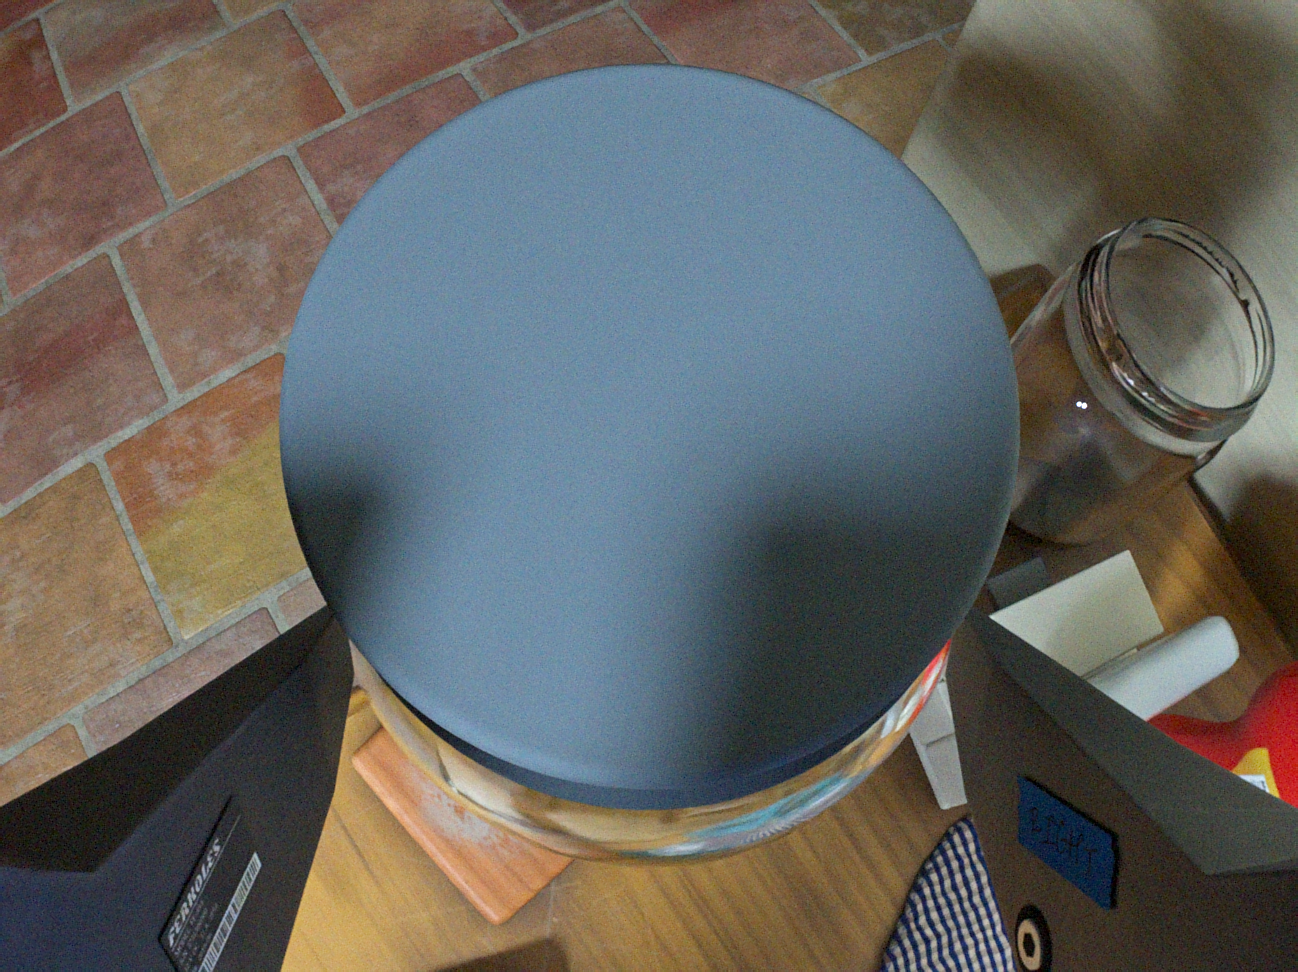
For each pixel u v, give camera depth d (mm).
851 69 1482
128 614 1083
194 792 85
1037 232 469
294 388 103
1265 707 263
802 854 352
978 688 114
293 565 1129
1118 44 369
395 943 325
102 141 1294
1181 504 419
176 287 1229
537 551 99
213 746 90
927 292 106
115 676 1056
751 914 343
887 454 101
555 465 101
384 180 109
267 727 100
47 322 1191
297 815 107
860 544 99
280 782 103
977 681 114
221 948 88
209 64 1358
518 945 330
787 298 106
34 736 1018
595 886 340
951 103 474
